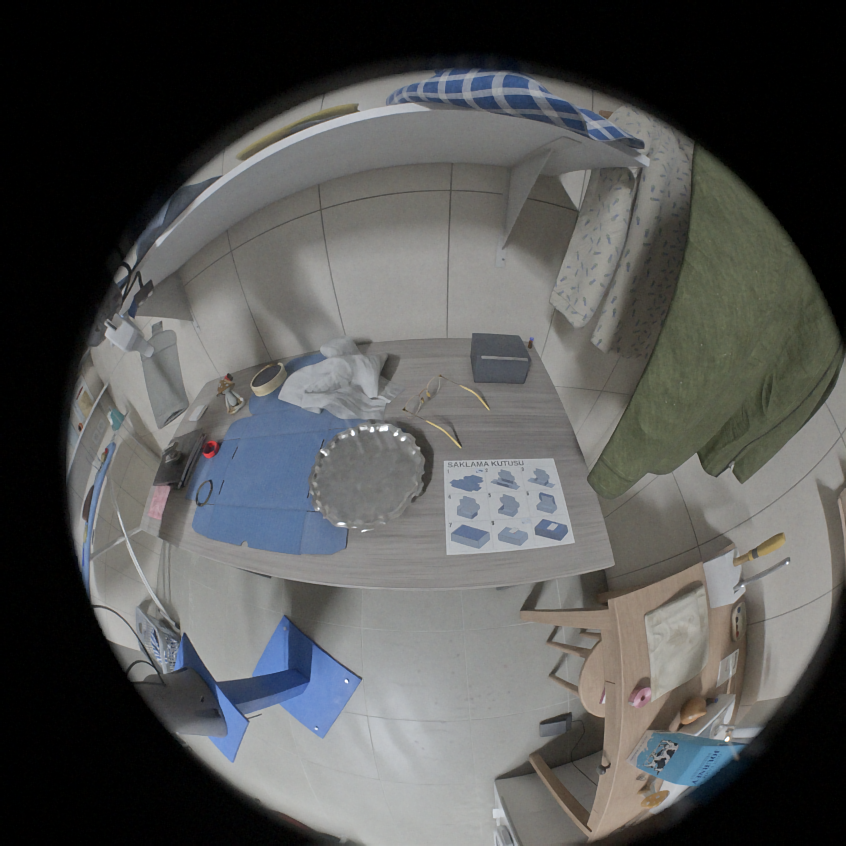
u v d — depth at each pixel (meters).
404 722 0.624
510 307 0.575
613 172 0.109
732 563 0.268
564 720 0.599
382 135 0.074
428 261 0.453
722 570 0.279
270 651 0.691
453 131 0.085
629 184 0.109
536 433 0.465
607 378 0.791
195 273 0.225
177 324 0.317
